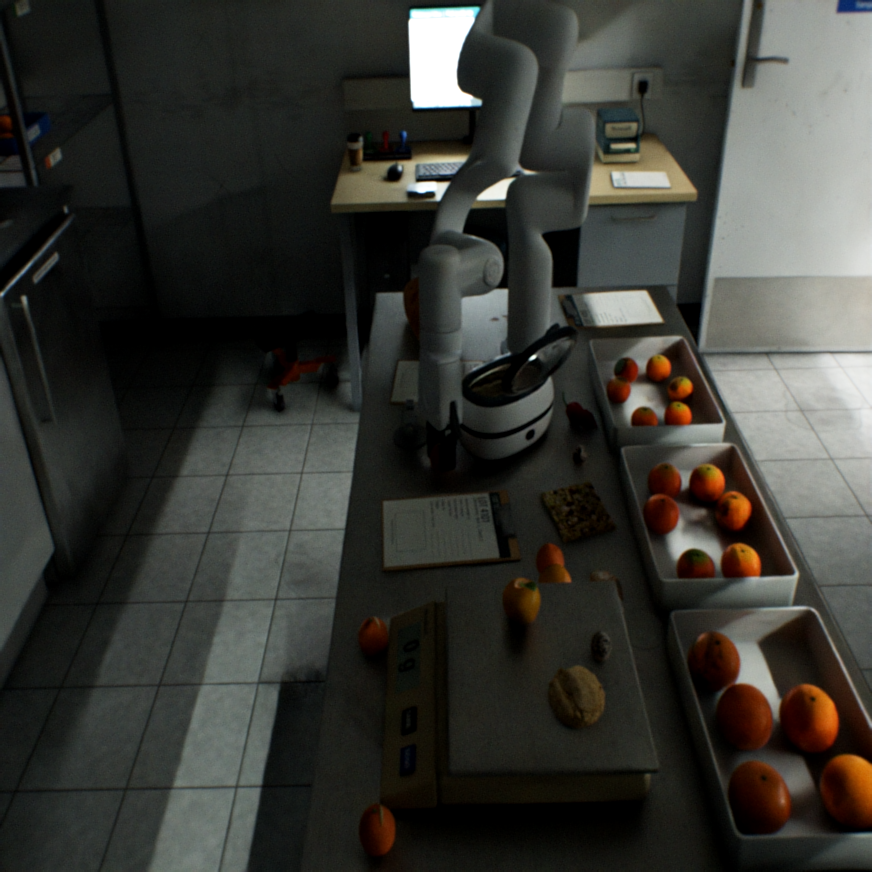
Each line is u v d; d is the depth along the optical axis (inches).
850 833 36.27
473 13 125.15
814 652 43.82
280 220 146.26
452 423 54.38
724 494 51.72
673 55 134.08
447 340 53.16
